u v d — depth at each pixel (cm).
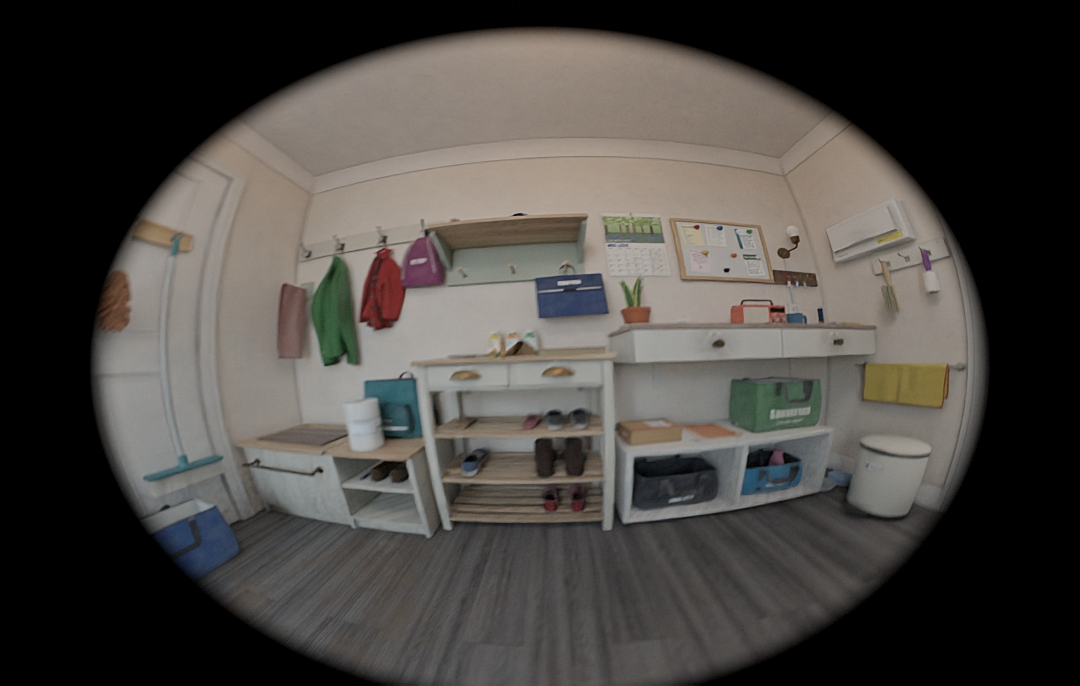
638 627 38.4
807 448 87.4
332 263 104.3
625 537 75.8
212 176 55.5
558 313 100.2
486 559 67.1
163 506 42.0
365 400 83.7
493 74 56.5
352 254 110.8
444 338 111.1
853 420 90.1
